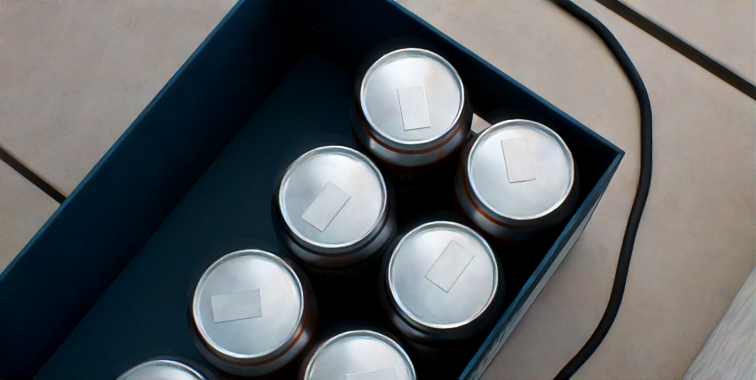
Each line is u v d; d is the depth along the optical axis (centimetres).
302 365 55.7
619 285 67.8
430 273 56.1
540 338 67.5
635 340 67.4
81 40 74.2
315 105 72.3
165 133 62.1
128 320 67.7
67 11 75.0
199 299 55.9
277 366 55.8
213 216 69.8
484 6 74.9
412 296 55.9
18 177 71.1
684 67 73.3
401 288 56.0
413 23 60.7
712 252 69.2
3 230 70.0
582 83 73.0
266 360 55.2
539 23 74.4
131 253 68.2
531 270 64.6
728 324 59.8
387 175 59.2
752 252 69.2
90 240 61.9
